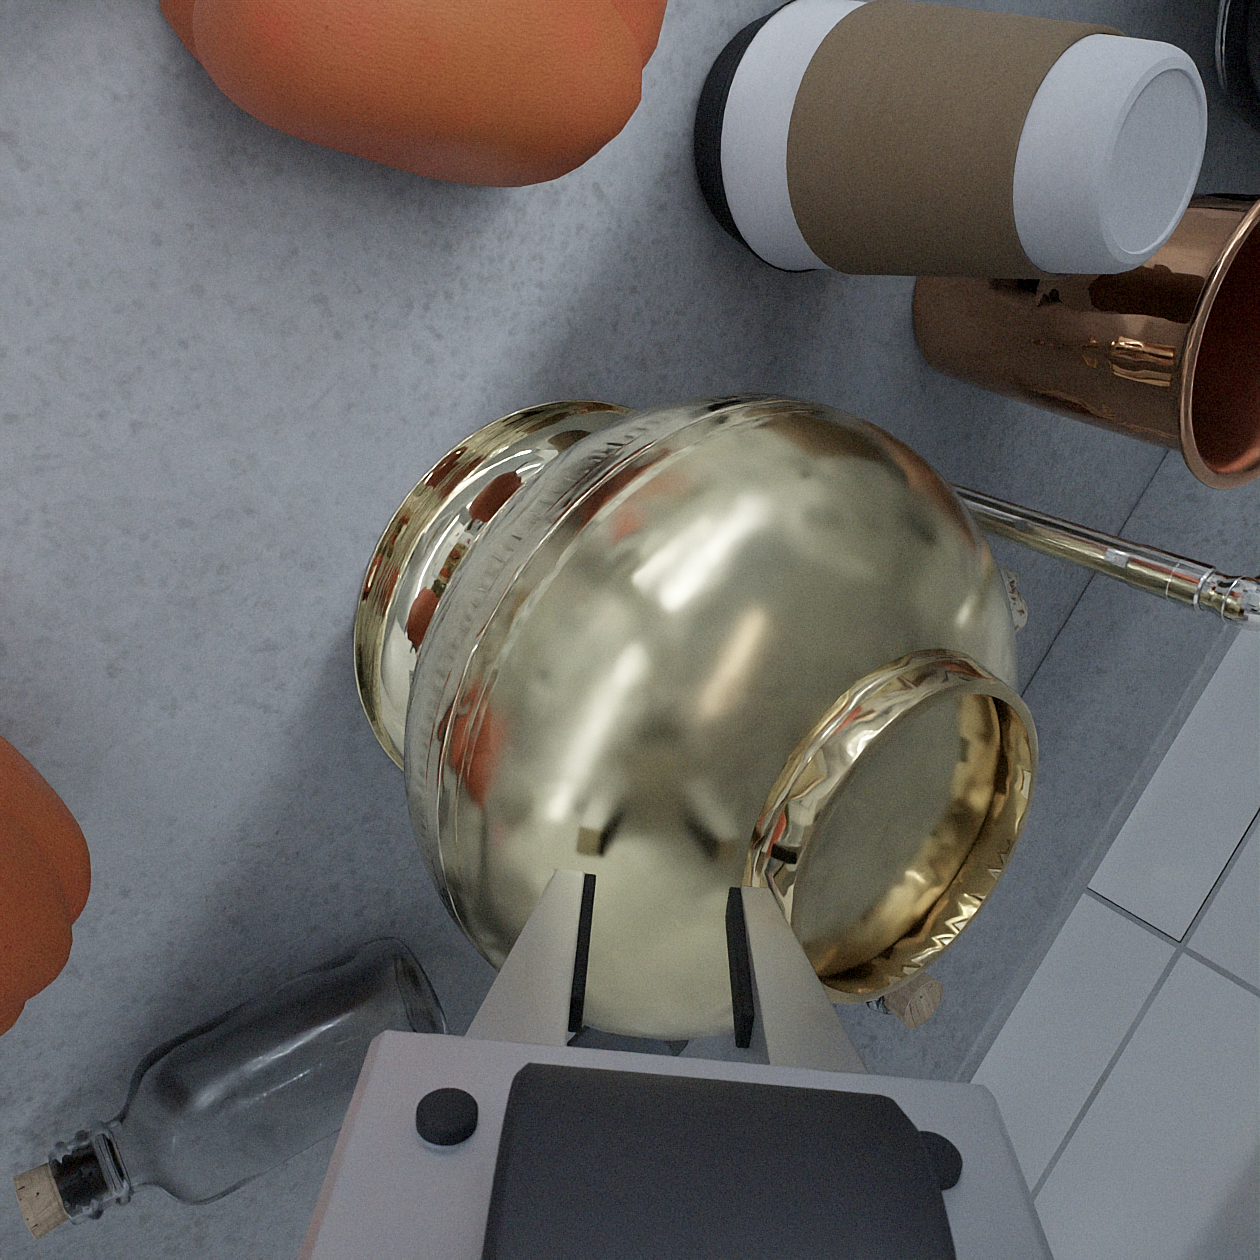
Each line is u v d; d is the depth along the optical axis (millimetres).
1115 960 425
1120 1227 391
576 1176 84
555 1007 156
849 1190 85
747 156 271
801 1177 85
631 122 277
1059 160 221
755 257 314
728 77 272
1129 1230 389
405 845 314
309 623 273
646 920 208
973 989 444
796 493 210
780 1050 151
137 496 239
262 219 234
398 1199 102
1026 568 448
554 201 272
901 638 211
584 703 198
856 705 202
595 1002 225
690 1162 86
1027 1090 427
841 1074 122
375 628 282
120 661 249
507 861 208
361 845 305
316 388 254
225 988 295
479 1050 120
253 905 292
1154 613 456
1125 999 418
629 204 285
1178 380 281
